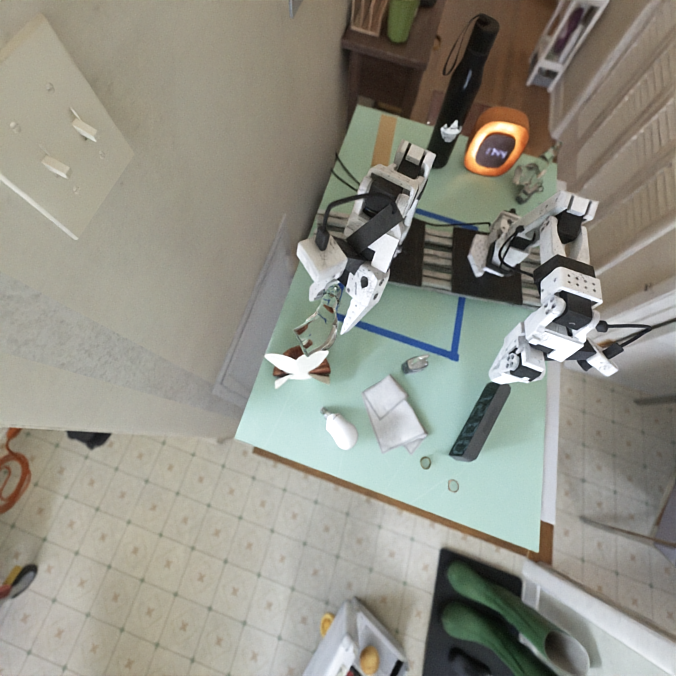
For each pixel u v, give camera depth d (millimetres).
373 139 783
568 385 1473
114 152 315
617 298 1136
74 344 335
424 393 580
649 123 1262
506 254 533
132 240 375
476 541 1243
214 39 420
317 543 1213
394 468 535
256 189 672
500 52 2269
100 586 1135
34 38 228
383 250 301
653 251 1040
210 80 434
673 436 1419
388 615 1150
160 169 388
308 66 774
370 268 310
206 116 447
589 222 1454
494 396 523
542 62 2032
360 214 304
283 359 456
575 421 1419
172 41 354
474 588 1132
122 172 336
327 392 572
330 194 720
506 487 534
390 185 285
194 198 470
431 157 380
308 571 1182
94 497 1225
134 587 1139
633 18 1474
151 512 1219
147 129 353
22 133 236
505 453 552
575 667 851
